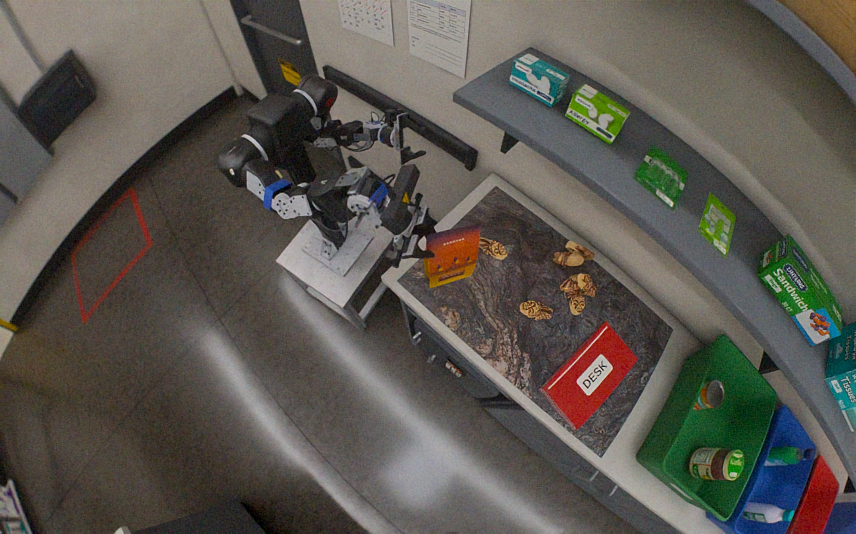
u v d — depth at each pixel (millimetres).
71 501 1002
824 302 248
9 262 1355
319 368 1624
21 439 1096
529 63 480
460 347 778
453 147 1045
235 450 1400
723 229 391
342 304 1295
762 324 318
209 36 2069
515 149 881
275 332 1709
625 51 459
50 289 1802
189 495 1243
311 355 1655
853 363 193
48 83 980
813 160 267
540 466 1372
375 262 1377
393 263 608
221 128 2517
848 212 232
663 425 602
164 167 2349
